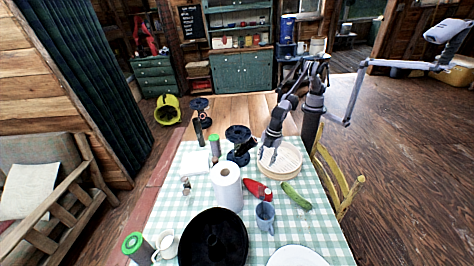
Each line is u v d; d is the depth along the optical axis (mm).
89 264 1316
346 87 3303
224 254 659
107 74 1579
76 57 1331
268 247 675
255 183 866
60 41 1206
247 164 1022
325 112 1159
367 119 2443
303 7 3868
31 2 1066
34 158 1313
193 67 3300
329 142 2141
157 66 3264
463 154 1813
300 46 3210
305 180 902
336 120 1094
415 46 3317
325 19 3119
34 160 1321
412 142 2015
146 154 2122
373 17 5243
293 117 2653
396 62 758
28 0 1057
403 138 2079
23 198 1189
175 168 1054
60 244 1185
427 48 3463
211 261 644
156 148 2356
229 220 738
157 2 2664
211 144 1024
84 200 1372
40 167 1263
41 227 1171
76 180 1382
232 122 1404
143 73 3303
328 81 1043
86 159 1418
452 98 2671
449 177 1618
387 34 3218
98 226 1550
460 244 1206
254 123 1364
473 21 536
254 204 822
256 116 1444
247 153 1074
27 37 1018
